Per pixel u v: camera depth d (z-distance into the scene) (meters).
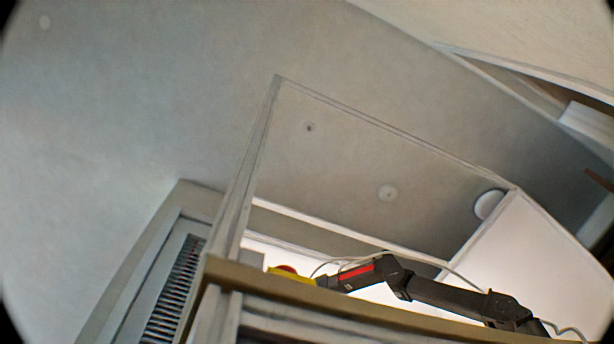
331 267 1.608
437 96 1.869
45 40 1.587
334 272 1.584
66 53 1.637
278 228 2.084
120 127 1.879
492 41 0.808
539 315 1.124
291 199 2.194
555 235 1.196
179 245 1.596
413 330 0.325
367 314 0.310
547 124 1.985
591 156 2.127
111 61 1.682
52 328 3.266
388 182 2.157
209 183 2.103
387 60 1.756
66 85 1.727
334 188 2.163
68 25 1.563
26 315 3.171
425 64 1.773
